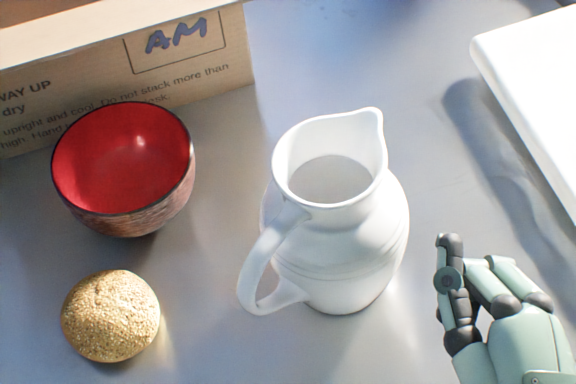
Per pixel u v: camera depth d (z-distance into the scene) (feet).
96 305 2.529
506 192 2.763
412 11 3.168
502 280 1.720
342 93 3.004
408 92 2.987
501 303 1.624
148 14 2.404
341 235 2.300
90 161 2.818
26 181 2.912
